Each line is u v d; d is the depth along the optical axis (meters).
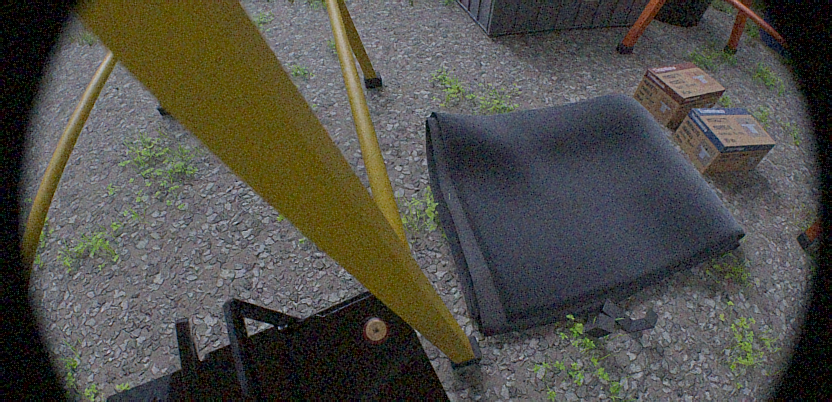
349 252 0.158
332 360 0.259
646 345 0.473
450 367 0.453
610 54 0.970
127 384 0.413
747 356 0.445
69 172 0.641
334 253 0.155
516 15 0.963
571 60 0.934
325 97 0.795
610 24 1.075
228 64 0.078
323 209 0.129
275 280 0.520
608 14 1.044
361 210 0.138
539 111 0.688
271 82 0.091
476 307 0.486
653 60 0.968
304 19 1.037
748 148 0.639
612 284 0.509
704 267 0.551
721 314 0.500
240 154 0.099
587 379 0.445
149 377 0.424
